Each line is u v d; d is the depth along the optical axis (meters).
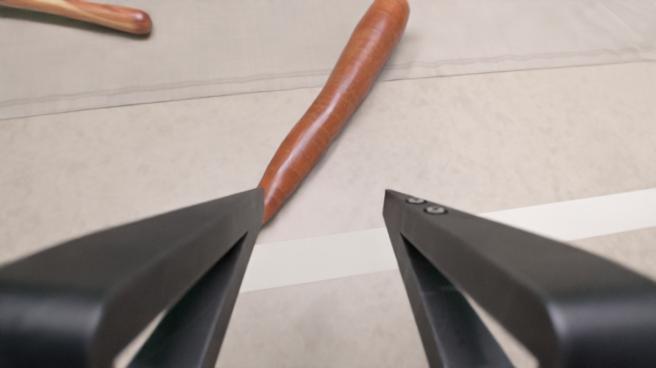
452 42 0.238
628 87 0.236
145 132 0.197
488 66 0.232
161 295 0.054
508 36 0.244
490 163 0.205
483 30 0.245
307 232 0.181
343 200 0.190
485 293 0.057
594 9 0.263
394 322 0.168
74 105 0.200
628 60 0.245
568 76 0.235
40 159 0.186
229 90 0.211
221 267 0.090
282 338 0.162
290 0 0.243
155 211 0.180
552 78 0.233
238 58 0.220
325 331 0.164
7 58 0.209
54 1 0.208
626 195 0.203
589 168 0.208
